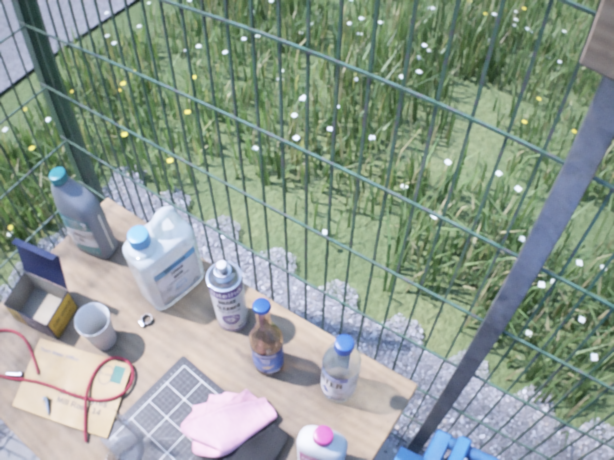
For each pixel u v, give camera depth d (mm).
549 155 639
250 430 937
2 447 1611
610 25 460
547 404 1806
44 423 949
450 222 826
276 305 1141
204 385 1023
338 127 2591
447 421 1774
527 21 3271
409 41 649
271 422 987
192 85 961
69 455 916
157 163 2396
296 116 2622
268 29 3140
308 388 1032
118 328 1089
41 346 1046
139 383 1019
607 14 454
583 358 1831
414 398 1824
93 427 949
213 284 982
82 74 2692
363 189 2392
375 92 2598
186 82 2792
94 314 1045
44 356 1032
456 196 2278
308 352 1079
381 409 1010
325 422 991
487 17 2963
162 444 945
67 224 1120
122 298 1133
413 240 2101
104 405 978
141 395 1004
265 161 2408
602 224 2210
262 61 2729
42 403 969
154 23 3073
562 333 1910
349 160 2420
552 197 673
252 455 914
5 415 949
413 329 1985
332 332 1975
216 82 2664
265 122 2563
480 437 1735
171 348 1070
